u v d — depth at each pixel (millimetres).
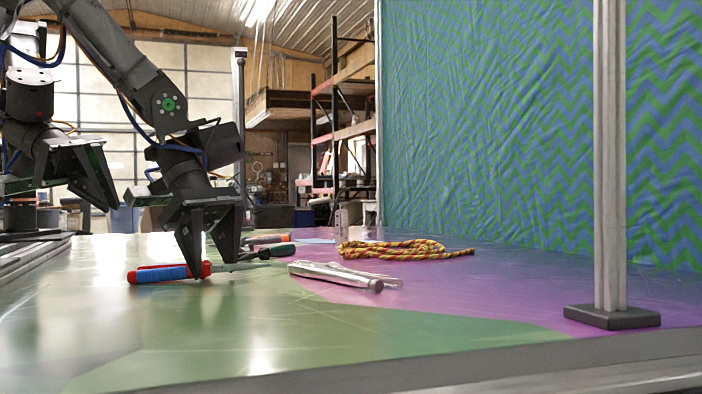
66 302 667
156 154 845
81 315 595
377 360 423
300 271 828
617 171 531
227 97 13083
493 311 587
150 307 630
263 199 13235
